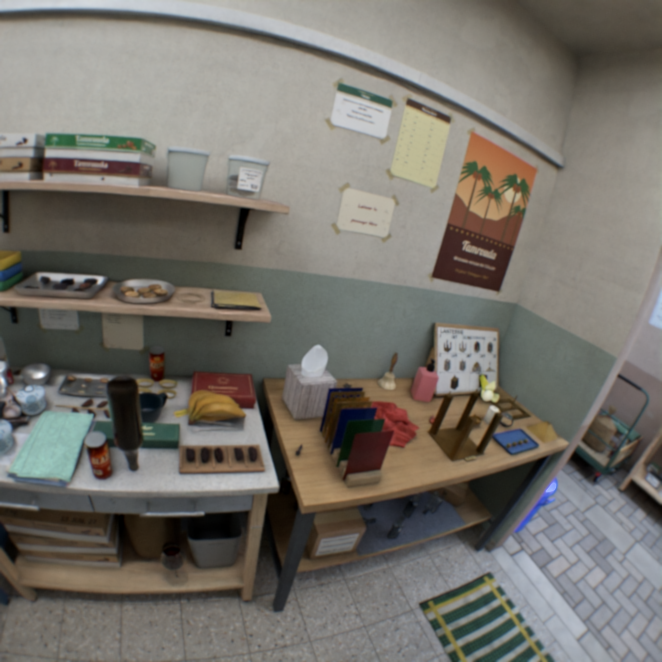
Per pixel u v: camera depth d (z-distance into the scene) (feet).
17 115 2.105
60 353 3.248
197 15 2.231
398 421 3.797
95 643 2.520
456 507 5.110
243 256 3.547
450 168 3.858
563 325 4.411
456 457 3.398
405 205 3.895
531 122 3.908
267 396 3.961
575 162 4.084
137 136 2.667
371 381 4.761
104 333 3.347
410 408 4.275
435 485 3.071
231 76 2.702
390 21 2.839
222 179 3.131
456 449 3.359
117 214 2.915
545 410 4.588
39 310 2.967
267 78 2.815
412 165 3.686
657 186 2.923
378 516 4.724
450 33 3.055
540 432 4.097
